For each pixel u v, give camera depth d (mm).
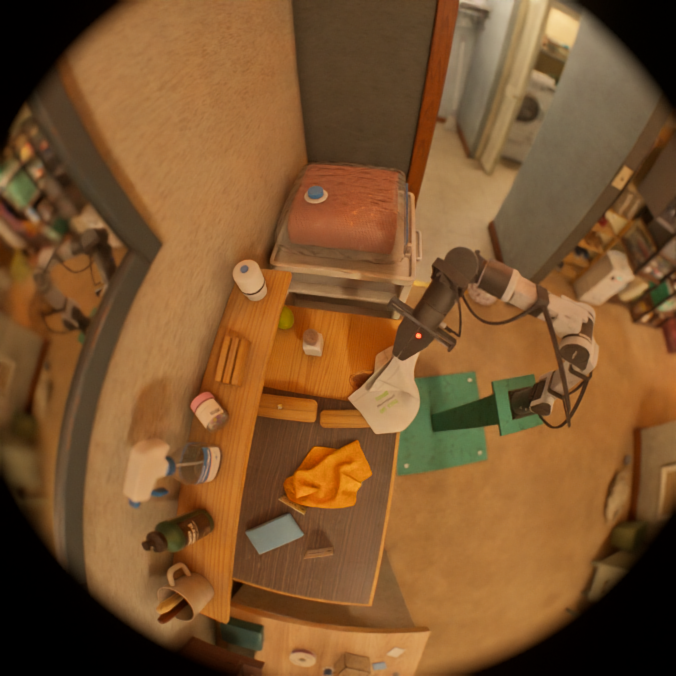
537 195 1260
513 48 1271
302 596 409
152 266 299
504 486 1127
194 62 239
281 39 447
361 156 908
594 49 437
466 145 2536
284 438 617
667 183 652
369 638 338
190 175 336
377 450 605
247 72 381
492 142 2170
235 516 345
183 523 264
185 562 284
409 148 843
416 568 938
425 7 381
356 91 673
